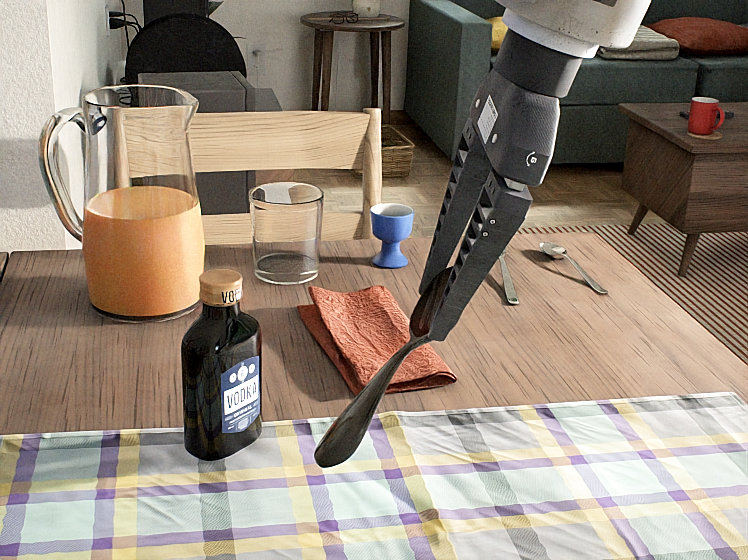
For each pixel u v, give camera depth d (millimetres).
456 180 752
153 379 916
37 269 1139
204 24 2572
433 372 915
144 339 989
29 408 862
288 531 719
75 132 1915
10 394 882
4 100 1539
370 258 1206
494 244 668
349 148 1511
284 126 1486
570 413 886
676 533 733
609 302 1112
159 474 777
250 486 767
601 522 742
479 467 803
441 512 743
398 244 1183
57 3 1668
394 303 1048
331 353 964
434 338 728
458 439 840
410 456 810
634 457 824
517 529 730
